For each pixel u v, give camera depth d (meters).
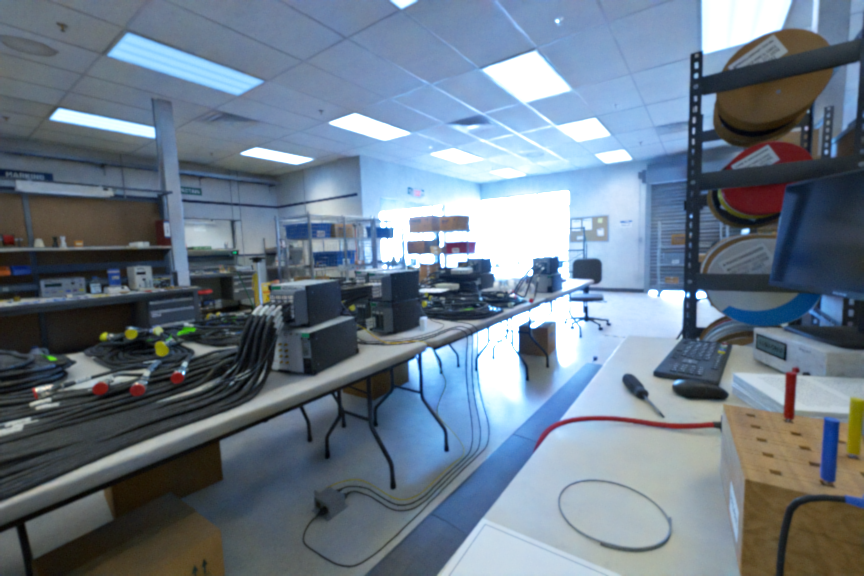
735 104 1.346
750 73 1.271
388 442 2.406
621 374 1.054
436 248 6.206
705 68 4.039
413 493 1.896
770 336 1.037
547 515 0.518
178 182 4.481
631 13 3.011
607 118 5.565
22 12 2.736
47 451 0.949
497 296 3.278
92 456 0.919
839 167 1.172
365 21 2.992
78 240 3.828
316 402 3.087
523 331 4.206
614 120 5.669
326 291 1.684
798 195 1.115
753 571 0.407
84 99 4.253
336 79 3.984
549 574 0.425
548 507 0.534
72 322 3.809
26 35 3.015
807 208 1.076
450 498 1.817
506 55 3.608
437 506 1.773
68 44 3.154
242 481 2.048
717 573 0.419
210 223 7.323
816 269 1.025
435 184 9.177
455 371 3.730
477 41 3.343
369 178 7.372
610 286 9.203
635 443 0.693
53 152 5.836
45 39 3.078
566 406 2.805
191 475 1.953
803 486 0.387
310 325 1.569
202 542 1.261
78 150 6.067
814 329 1.012
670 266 8.386
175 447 1.022
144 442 1.009
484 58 3.651
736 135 1.572
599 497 0.551
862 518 0.356
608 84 4.360
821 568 0.376
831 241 0.985
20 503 0.789
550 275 3.713
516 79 4.121
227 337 2.054
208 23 2.944
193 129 5.391
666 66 3.959
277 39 3.199
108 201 4.012
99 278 3.915
